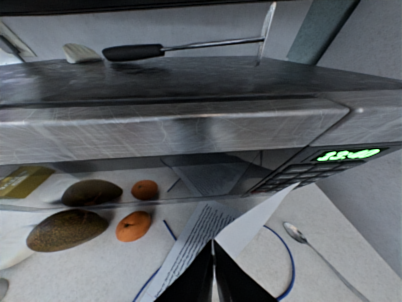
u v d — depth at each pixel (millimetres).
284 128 66
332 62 311
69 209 224
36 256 207
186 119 55
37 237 169
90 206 217
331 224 239
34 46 296
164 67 163
